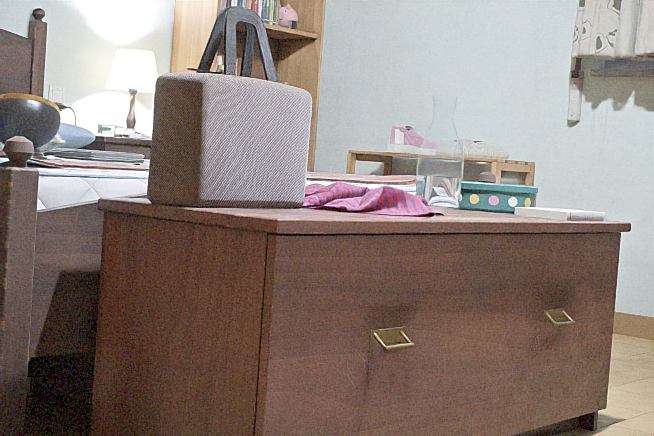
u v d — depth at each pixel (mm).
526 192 2359
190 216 1602
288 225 1505
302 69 4857
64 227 1747
